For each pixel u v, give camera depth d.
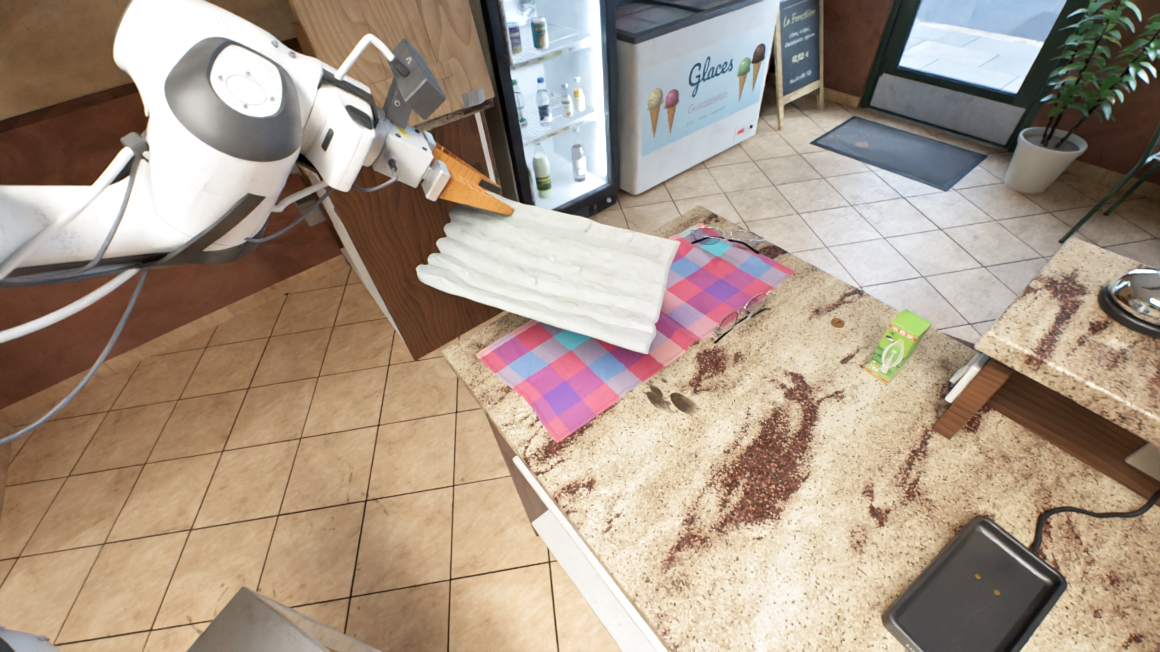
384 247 1.664
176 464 1.779
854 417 0.669
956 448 0.624
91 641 1.373
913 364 0.722
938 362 0.721
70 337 1.964
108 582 1.490
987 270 2.137
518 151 2.077
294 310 2.340
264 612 0.653
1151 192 2.385
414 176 0.512
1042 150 2.335
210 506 1.648
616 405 0.716
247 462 1.761
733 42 2.493
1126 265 0.555
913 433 0.644
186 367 2.130
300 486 1.676
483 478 1.642
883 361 0.686
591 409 0.714
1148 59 2.179
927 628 0.480
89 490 1.729
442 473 1.667
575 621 1.320
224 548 1.541
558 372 0.767
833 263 2.253
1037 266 2.127
